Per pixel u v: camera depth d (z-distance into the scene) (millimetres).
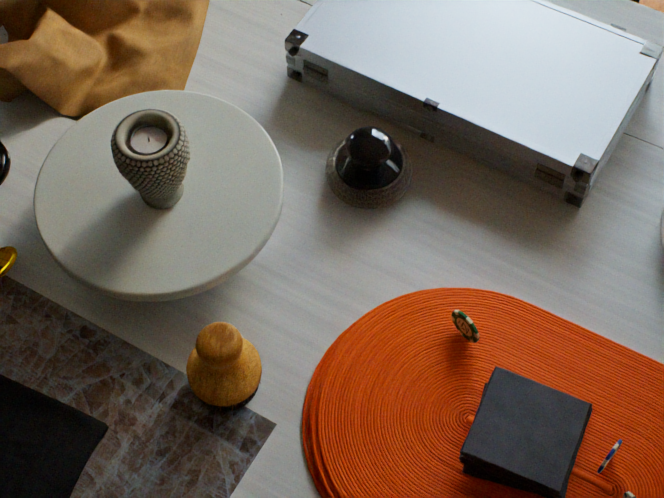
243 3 1389
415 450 1050
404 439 1056
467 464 1027
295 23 1368
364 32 1270
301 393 1098
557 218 1202
